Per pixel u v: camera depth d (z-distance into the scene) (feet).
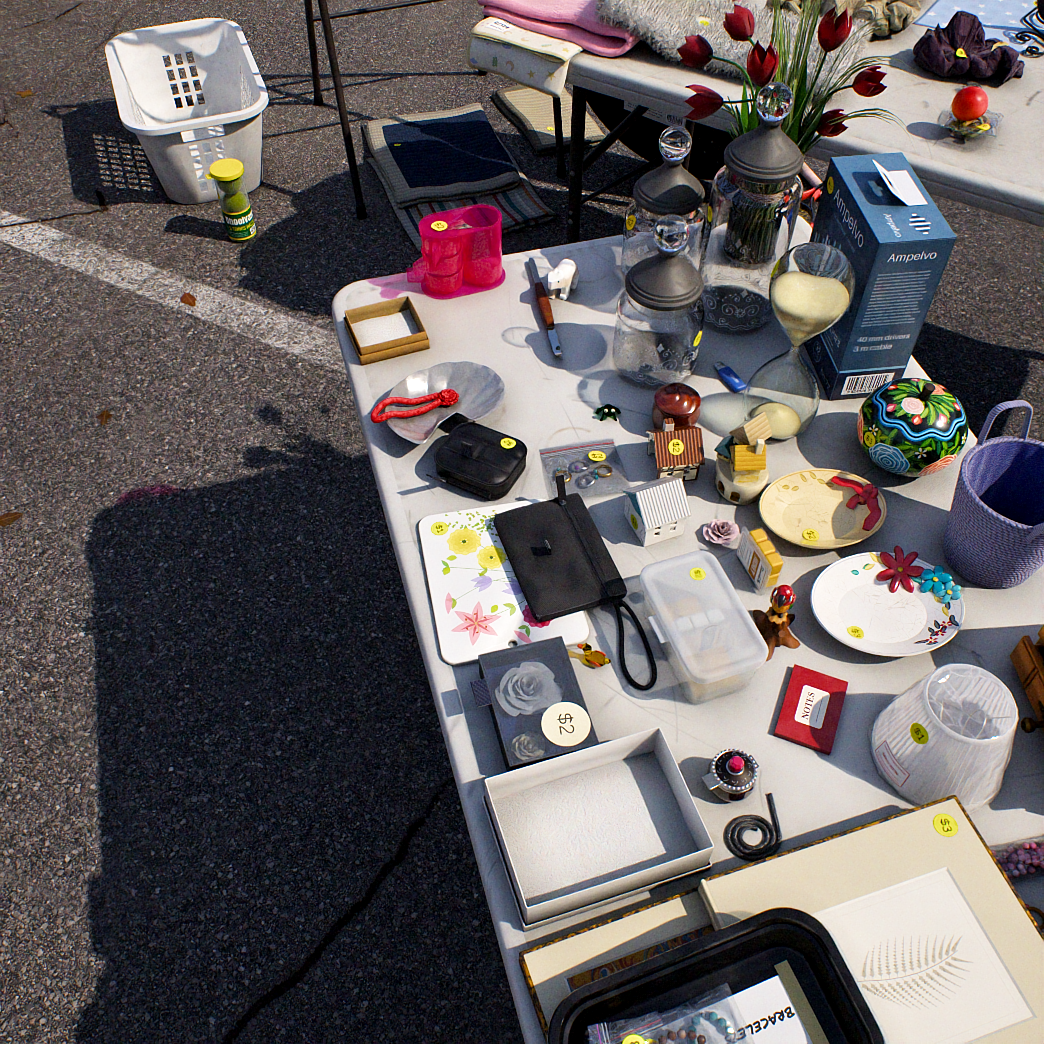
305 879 5.627
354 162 9.178
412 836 5.780
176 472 7.508
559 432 4.391
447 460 4.132
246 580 6.896
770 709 3.555
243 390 8.049
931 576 3.814
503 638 3.714
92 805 5.896
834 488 4.131
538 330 4.807
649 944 2.980
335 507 7.297
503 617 3.771
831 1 6.518
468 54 6.693
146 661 6.499
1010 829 3.284
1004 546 3.632
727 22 4.717
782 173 4.179
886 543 4.012
